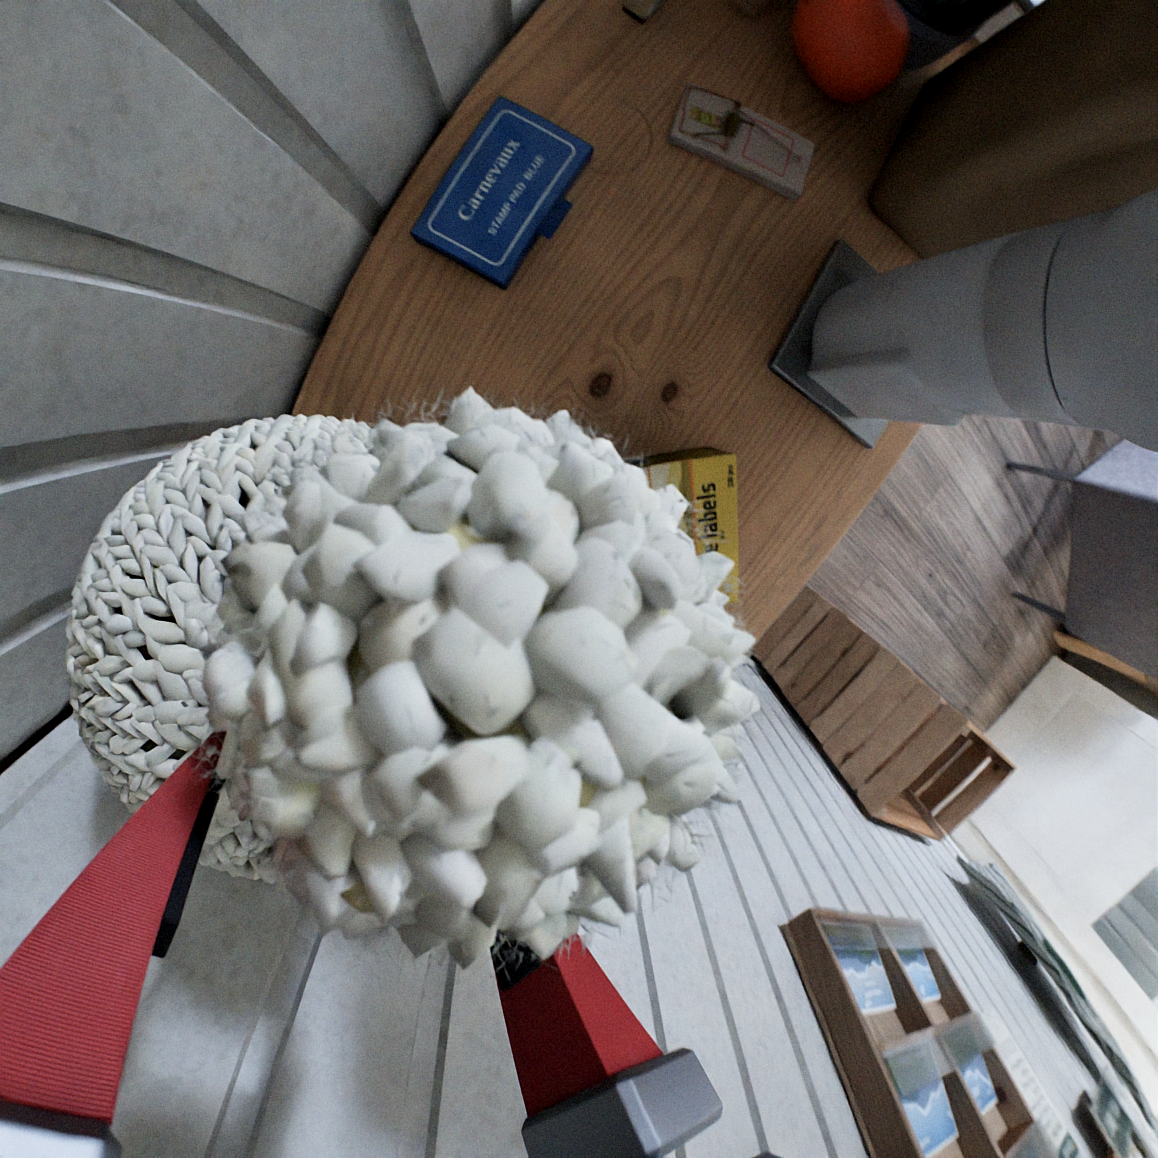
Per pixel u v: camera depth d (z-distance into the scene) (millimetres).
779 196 219
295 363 253
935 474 1205
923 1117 190
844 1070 235
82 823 140
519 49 173
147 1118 70
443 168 207
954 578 1379
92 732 68
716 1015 257
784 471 301
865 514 1257
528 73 181
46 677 145
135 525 73
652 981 266
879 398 225
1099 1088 235
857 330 206
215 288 154
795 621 1321
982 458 1183
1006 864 1377
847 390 245
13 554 106
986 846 1508
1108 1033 334
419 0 111
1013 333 114
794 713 1228
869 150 200
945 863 881
